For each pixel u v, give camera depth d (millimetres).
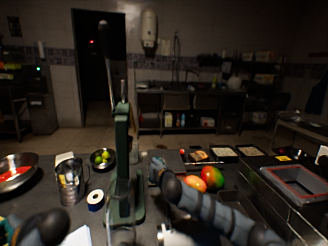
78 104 3466
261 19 3619
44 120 3050
